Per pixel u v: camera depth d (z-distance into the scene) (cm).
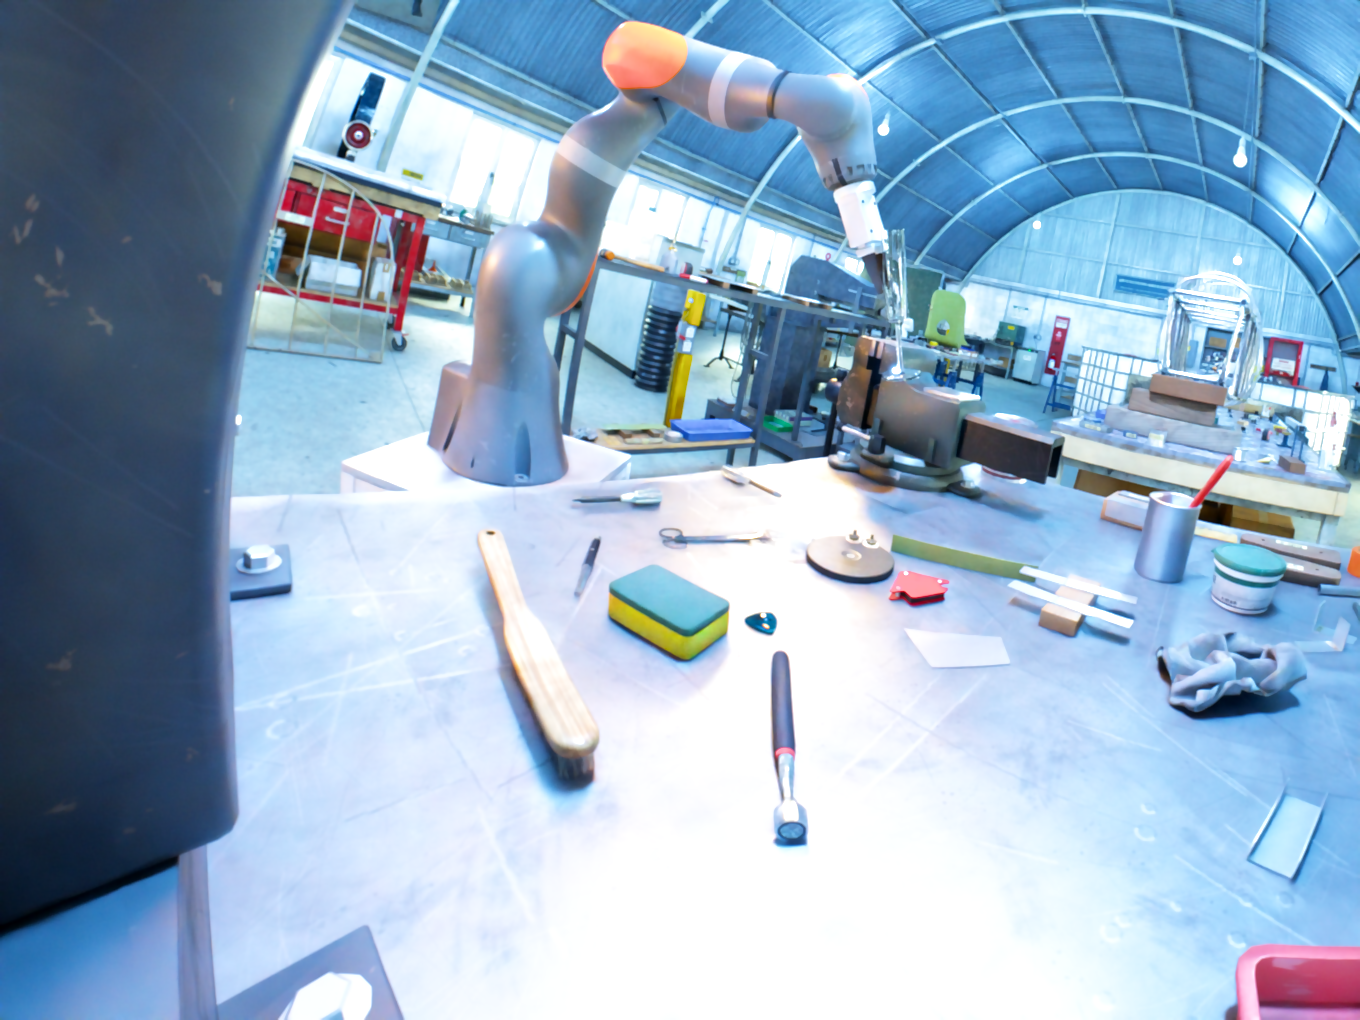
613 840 13.3
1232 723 39.2
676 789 18.4
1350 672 49.3
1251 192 1033.0
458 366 58.0
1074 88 893.7
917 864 19.5
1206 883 20.7
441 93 328.4
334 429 96.3
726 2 505.0
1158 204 1348.6
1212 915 18.2
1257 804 28.3
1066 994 12.8
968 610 53.6
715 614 33.7
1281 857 22.7
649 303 359.2
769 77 76.1
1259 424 386.3
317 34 6.4
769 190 766.4
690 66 73.2
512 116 415.1
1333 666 50.8
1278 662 44.1
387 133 283.6
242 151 5.0
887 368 99.1
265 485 57.5
